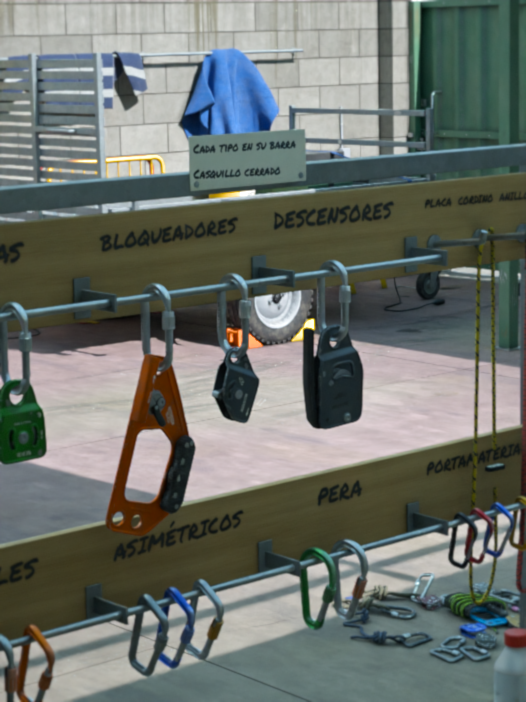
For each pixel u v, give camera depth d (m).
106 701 4.915
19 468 7.615
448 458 2.684
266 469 7.501
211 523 2.397
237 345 10.419
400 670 5.103
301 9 12.930
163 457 7.756
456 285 12.801
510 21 9.857
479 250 2.646
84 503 7.017
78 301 2.212
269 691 4.963
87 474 7.483
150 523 2.270
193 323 11.365
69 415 8.666
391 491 2.613
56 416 8.650
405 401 8.819
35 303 2.175
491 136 13.050
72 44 11.698
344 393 2.431
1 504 7.029
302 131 2.438
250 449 7.870
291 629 5.476
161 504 2.269
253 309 10.358
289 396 9.004
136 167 12.146
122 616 2.236
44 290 2.181
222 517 2.409
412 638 5.370
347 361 2.426
